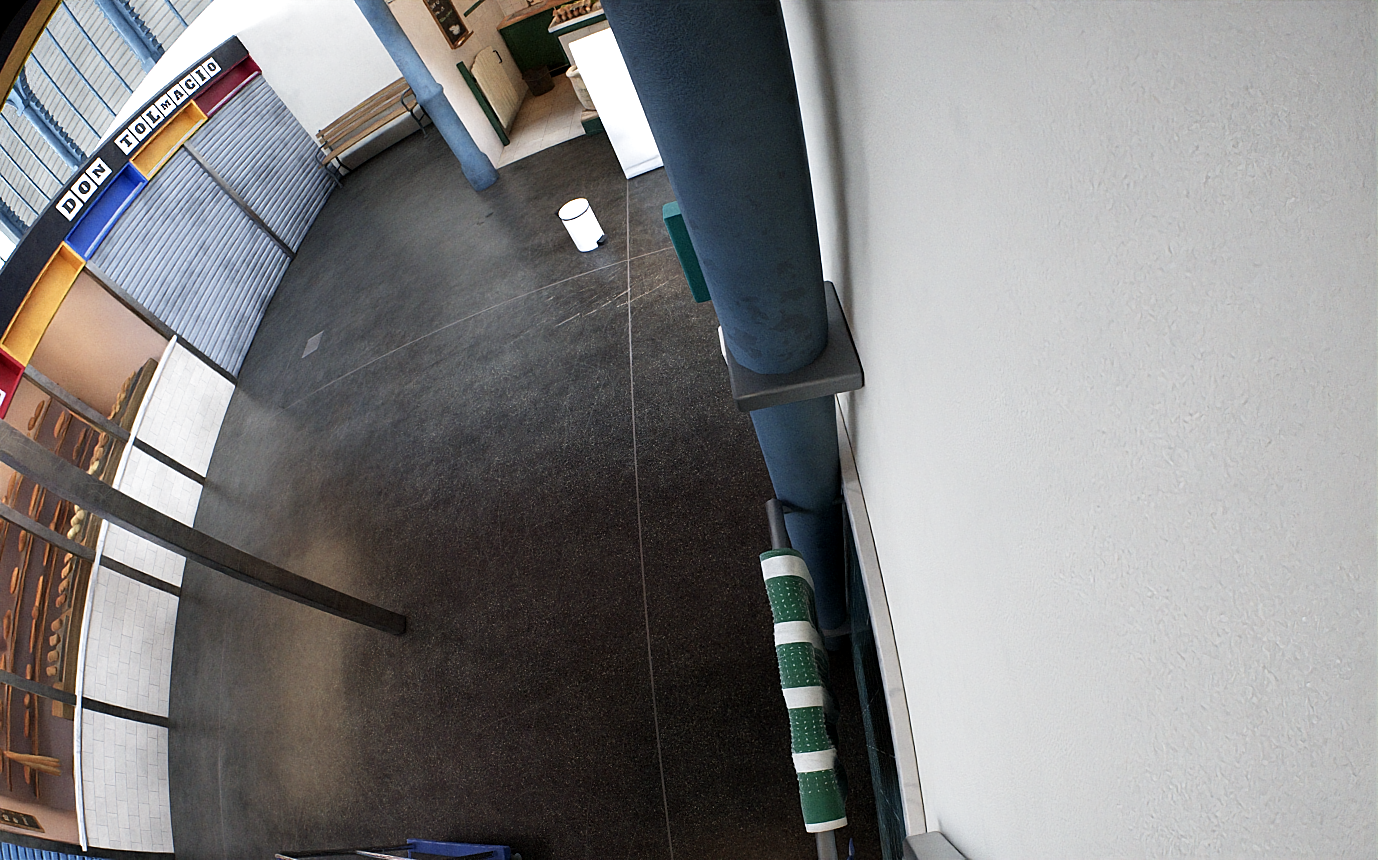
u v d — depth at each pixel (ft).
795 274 1.139
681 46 0.615
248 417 10.724
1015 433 0.506
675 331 7.923
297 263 13.529
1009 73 0.266
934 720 1.305
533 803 5.999
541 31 11.901
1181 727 0.269
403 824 6.218
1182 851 0.252
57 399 5.485
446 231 10.913
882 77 0.514
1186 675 0.264
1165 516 0.274
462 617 7.063
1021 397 0.469
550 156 11.116
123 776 6.315
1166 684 0.289
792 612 2.087
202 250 9.760
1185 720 0.264
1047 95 0.239
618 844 5.647
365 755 6.691
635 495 7.090
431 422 8.507
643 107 0.806
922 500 1.043
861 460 1.944
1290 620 0.165
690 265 3.025
